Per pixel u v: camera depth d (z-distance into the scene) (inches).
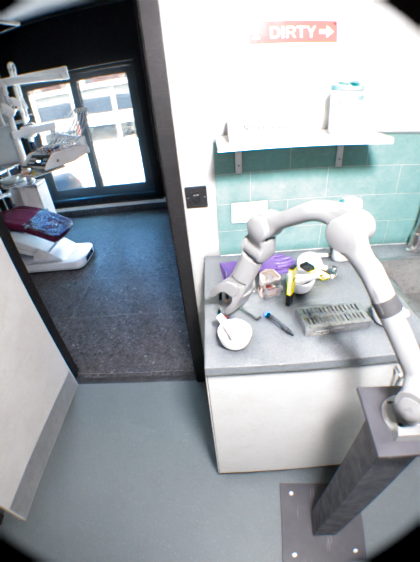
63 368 66.87
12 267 51.84
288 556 39.92
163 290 104.98
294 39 32.87
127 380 73.60
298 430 40.59
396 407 20.24
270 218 26.17
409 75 34.27
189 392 69.23
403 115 37.39
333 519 35.45
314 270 39.43
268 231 26.71
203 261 51.84
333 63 34.29
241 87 36.42
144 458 56.82
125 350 82.38
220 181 43.41
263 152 40.93
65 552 42.07
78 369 77.87
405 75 34.33
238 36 32.98
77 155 104.65
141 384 72.30
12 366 49.95
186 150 41.17
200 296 56.45
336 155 40.74
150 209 175.98
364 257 19.64
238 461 46.77
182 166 42.47
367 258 19.64
